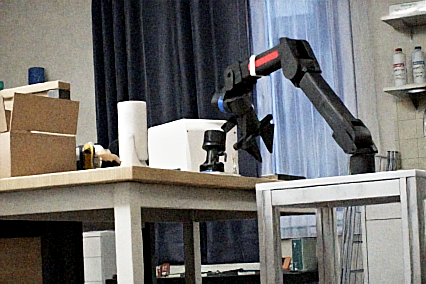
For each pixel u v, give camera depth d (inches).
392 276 169.45
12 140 84.79
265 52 101.03
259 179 93.89
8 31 249.66
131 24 222.08
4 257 108.80
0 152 85.21
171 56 219.32
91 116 233.79
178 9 215.78
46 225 102.85
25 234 99.66
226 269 205.70
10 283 108.12
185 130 109.72
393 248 169.73
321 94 94.28
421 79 184.42
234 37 210.61
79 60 236.84
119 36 223.82
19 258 107.64
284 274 174.83
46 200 81.14
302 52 99.96
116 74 223.23
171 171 79.94
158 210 115.51
